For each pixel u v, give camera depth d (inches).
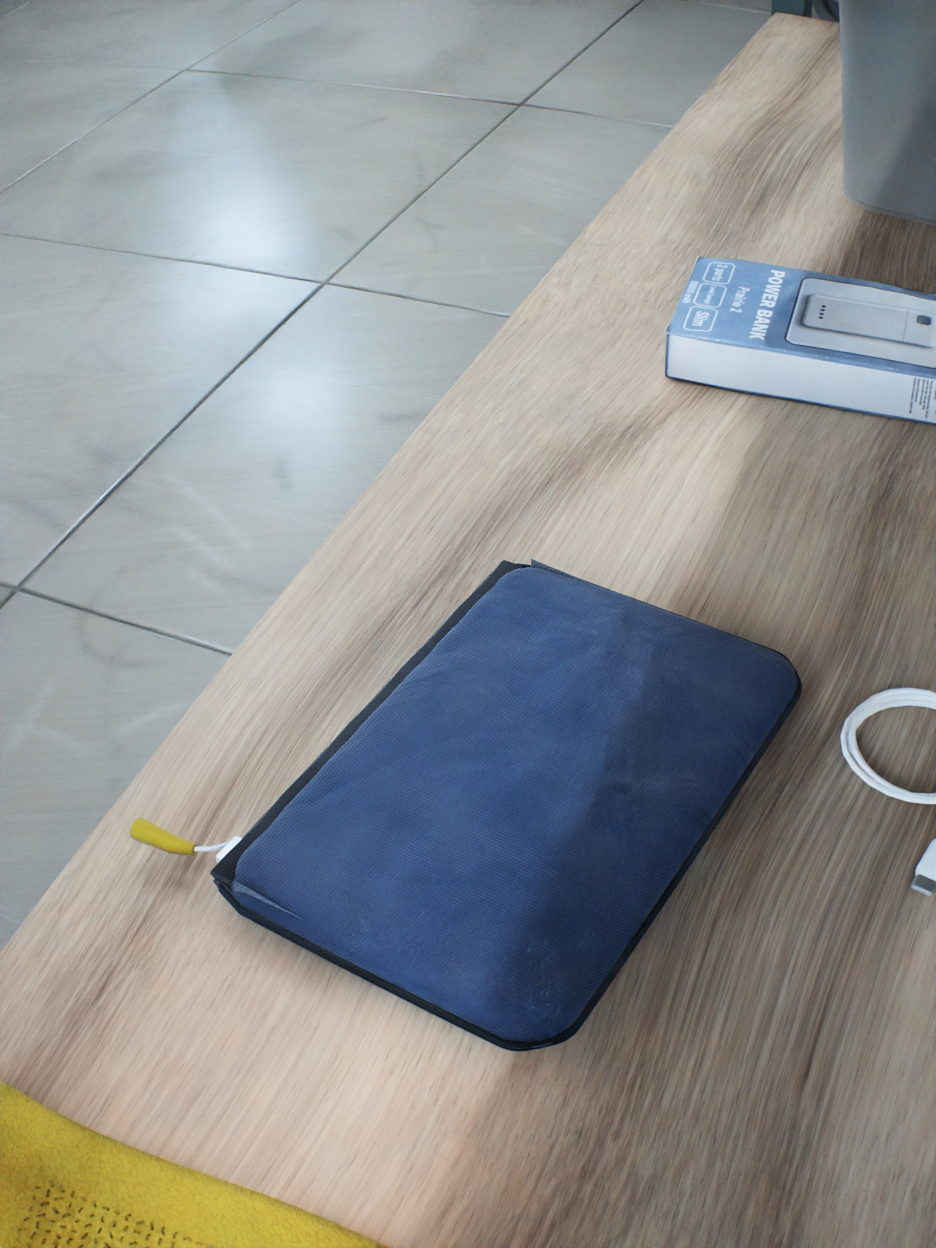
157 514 37.63
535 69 59.96
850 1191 16.45
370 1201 16.64
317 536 36.71
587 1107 17.53
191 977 19.10
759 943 19.25
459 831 19.66
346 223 49.46
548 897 18.80
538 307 31.48
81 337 44.55
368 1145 17.21
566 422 28.21
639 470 27.01
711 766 20.56
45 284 47.34
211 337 44.10
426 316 44.46
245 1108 17.61
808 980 18.77
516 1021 17.63
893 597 24.25
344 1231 16.24
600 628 22.52
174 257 48.23
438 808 19.99
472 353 42.79
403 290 45.72
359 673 23.30
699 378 28.90
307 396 41.40
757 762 20.99
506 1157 17.05
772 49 43.53
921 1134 16.95
